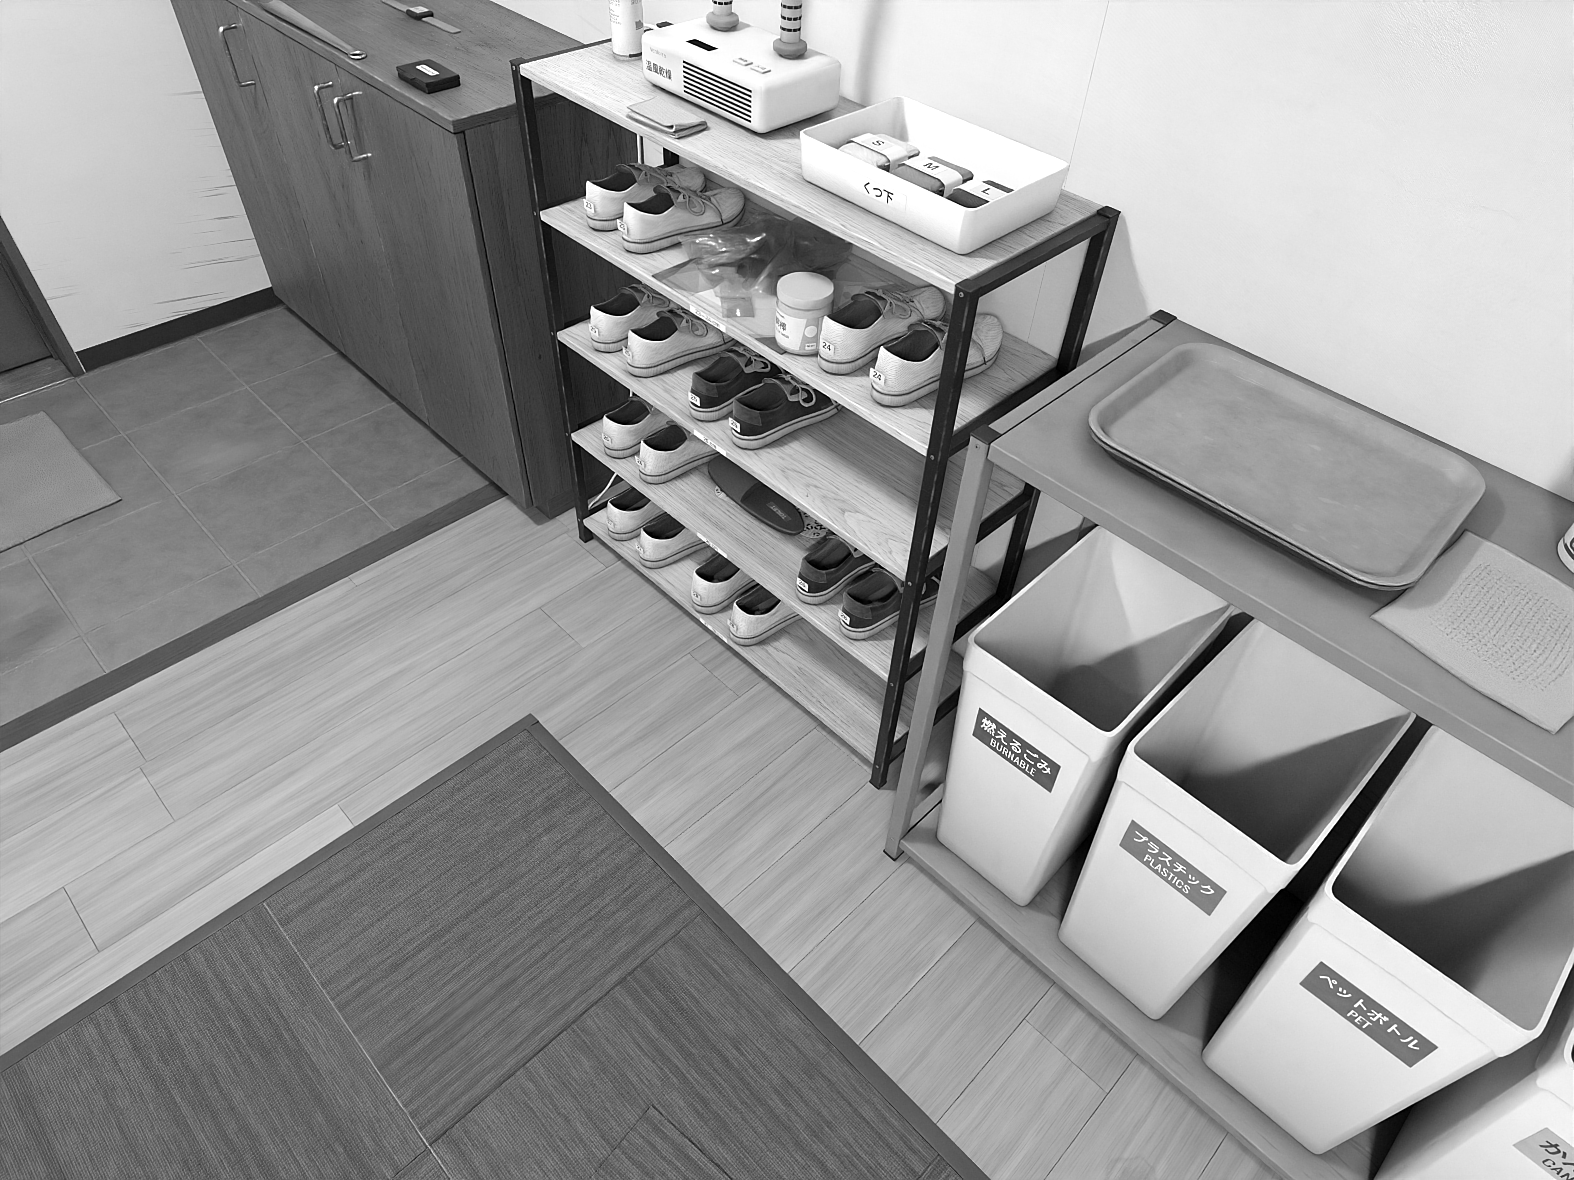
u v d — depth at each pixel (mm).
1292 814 1518
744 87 1360
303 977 1553
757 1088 1474
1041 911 1620
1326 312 1178
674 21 1710
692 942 1622
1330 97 1068
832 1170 1404
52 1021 1495
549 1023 1523
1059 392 1186
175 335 2714
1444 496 1067
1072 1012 1580
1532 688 893
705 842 1754
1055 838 1448
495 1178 1377
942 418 1262
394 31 1902
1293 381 1171
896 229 1230
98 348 2596
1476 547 1021
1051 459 1091
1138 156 1248
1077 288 1371
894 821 1676
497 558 2212
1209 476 1068
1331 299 1167
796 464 1642
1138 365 1229
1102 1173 1423
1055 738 1318
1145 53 1181
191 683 1936
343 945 1591
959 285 1141
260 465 2387
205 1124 1405
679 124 1373
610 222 1664
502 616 2095
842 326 1365
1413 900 1437
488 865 1698
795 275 1426
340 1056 1476
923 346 1414
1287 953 1207
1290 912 1641
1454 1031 1079
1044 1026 1563
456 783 1805
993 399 1394
